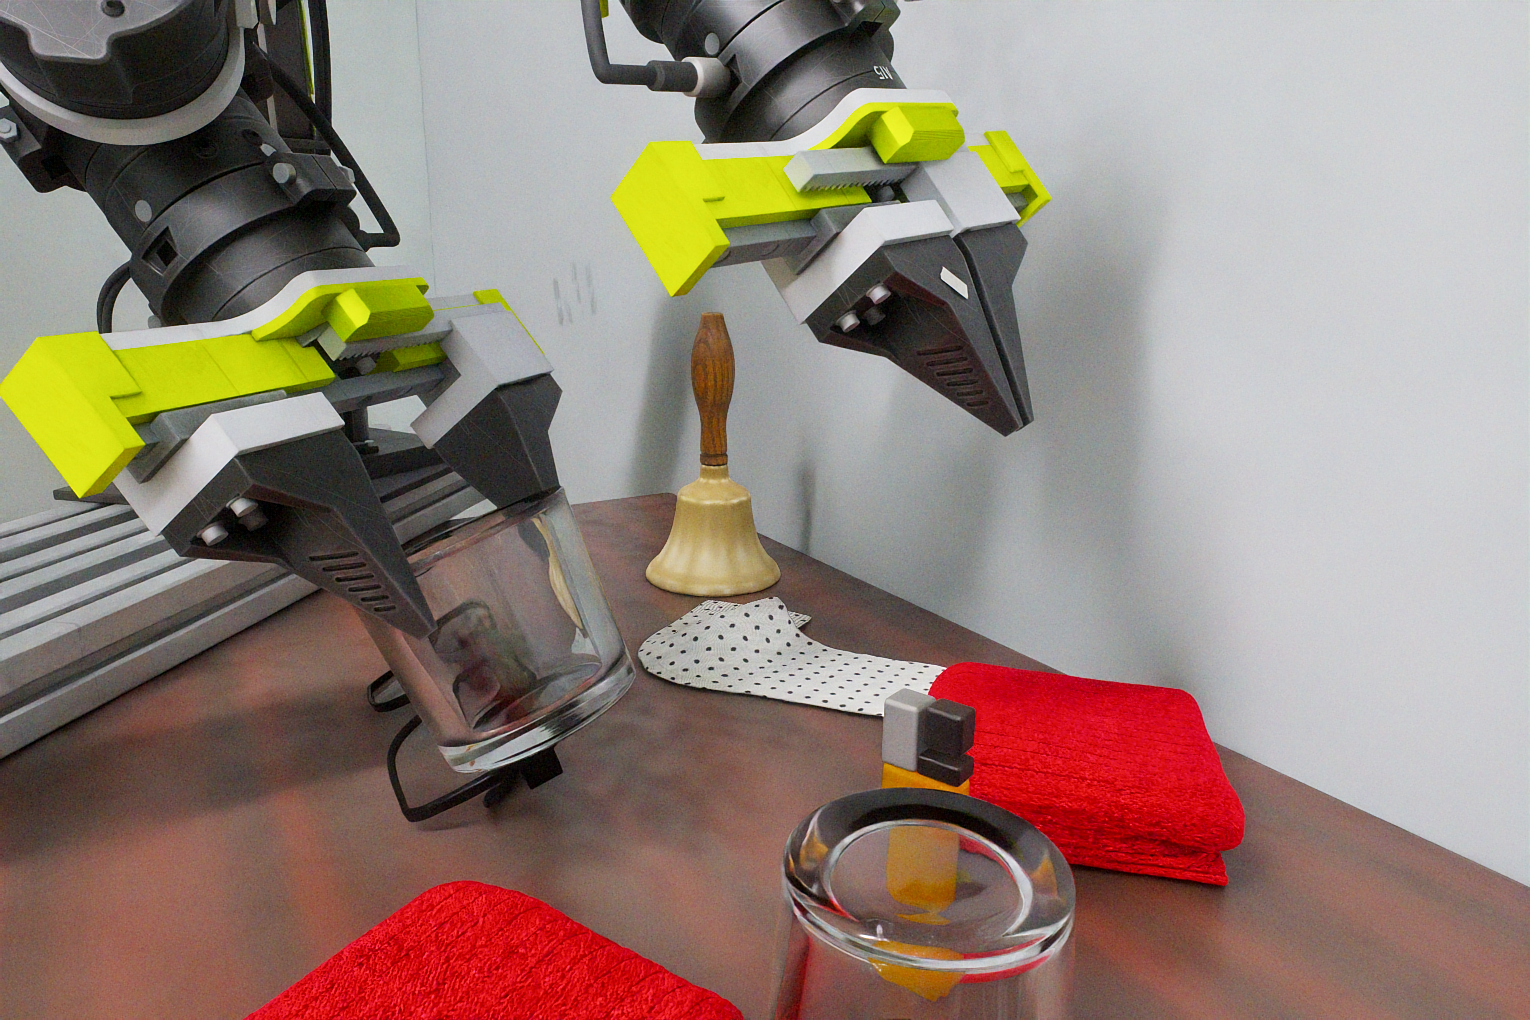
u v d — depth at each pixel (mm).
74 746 431
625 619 577
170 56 271
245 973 303
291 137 599
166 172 310
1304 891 350
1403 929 333
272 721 454
